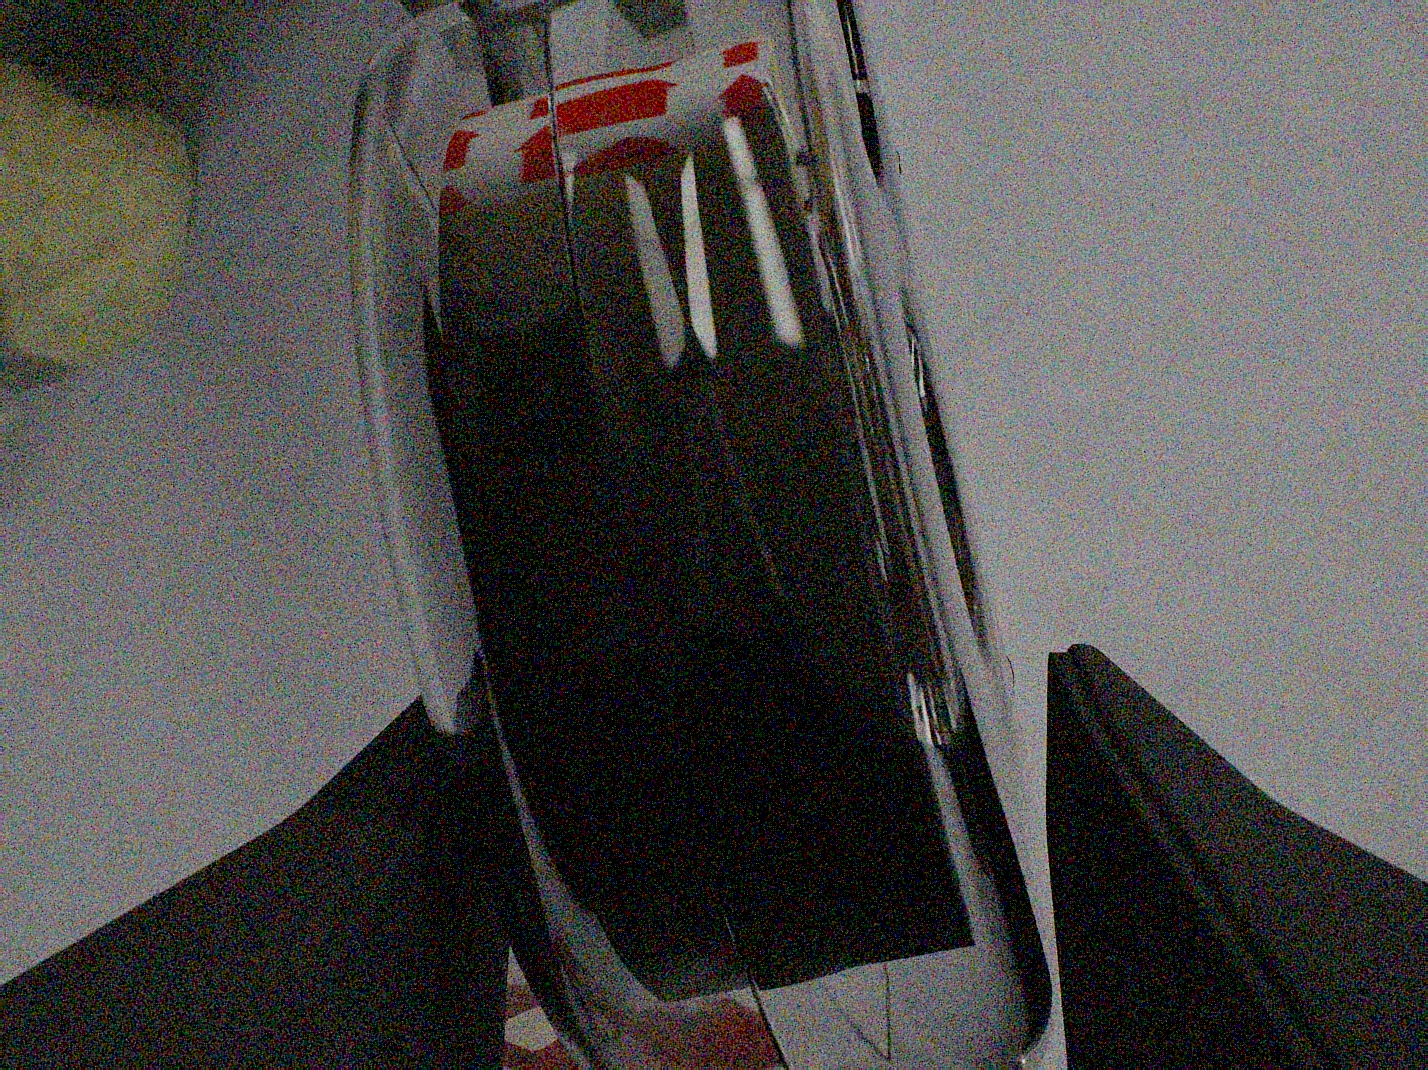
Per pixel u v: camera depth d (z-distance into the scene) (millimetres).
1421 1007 85
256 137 298
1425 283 402
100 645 287
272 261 298
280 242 299
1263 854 101
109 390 288
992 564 355
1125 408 369
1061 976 131
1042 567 360
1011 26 358
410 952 105
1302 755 387
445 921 113
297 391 300
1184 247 375
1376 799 395
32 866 283
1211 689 377
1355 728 393
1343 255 393
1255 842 102
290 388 299
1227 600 379
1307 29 389
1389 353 398
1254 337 382
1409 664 399
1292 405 386
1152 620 371
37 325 240
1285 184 386
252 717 297
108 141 234
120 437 288
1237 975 90
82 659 286
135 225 240
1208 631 377
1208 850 101
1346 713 392
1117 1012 114
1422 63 402
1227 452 379
